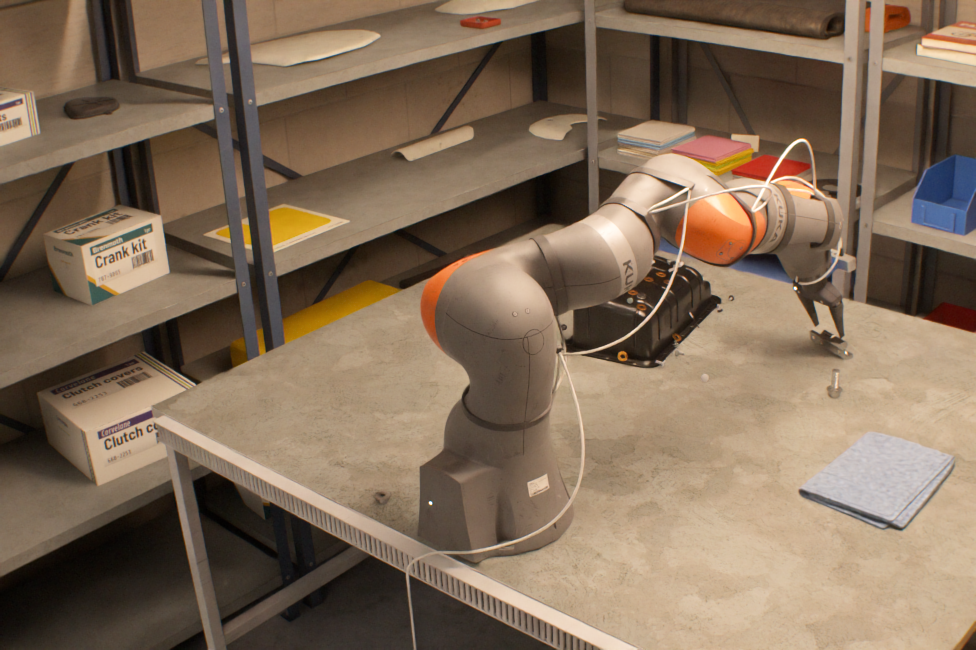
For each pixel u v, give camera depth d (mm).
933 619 1718
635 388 2426
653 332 2511
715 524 1981
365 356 2612
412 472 2174
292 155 3331
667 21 3106
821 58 2793
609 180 3986
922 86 3081
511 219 4086
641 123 3688
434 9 3404
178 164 3061
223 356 3258
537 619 1796
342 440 2288
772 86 3430
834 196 3004
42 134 2387
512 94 3922
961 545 1880
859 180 3129
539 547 1942
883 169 3211
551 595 1832
